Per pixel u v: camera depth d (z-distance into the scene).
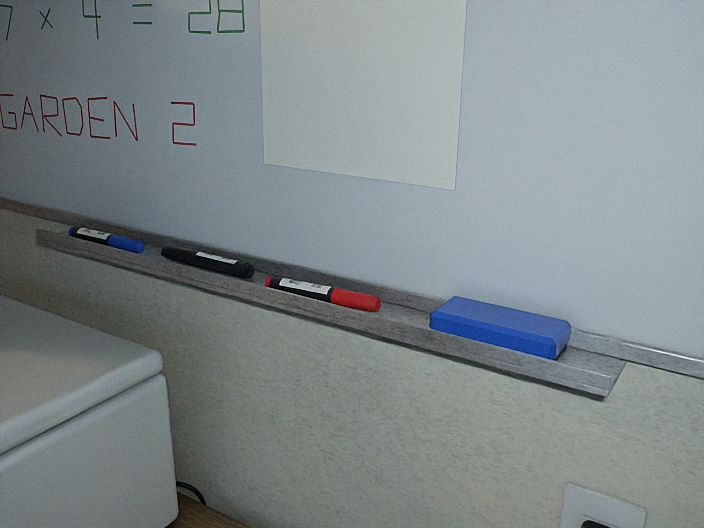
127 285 0.904
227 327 0.820
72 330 0.830
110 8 0.767
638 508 0.592
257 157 0.709
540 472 0.640
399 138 0.613
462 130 0.579
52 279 0.997
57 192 0.914
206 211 0.771
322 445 0.786
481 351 0.553
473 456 0.676
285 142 0.683
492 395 0.646
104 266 0.920
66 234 0.871
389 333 0.598
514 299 0.595
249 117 0.701
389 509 0.756
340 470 0.781
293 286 0.666
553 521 0.646
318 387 0.765
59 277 0.985
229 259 0.732
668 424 0.562
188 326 0.858
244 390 0.834
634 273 0.533
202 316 0.839
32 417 0.650
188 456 0.932
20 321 0.853
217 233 0.771
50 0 0.819
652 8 0.477
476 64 0.557
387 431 0.728
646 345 0.542
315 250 0.700
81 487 0.714
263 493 0.867
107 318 0.948
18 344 0.790
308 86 0.651
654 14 0.478
